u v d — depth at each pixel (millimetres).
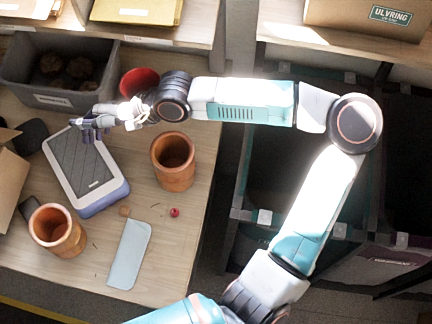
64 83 1298
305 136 1422
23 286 2034
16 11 896
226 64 1252
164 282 1045
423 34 629
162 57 1313
